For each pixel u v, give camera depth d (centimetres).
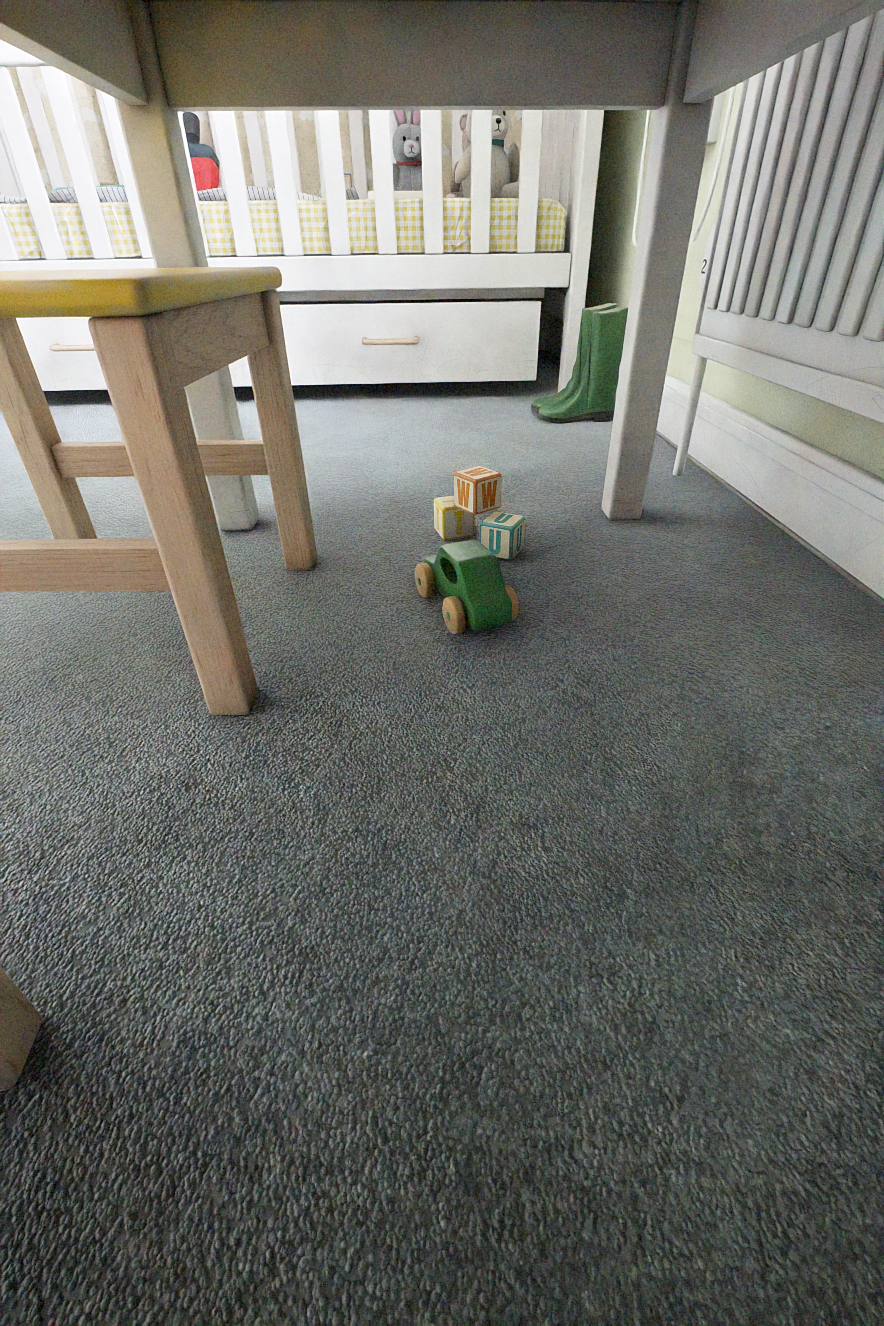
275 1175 21.6
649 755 39.5
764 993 26.8
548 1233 20.3
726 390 86.1
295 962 28.2
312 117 163.2
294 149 163.1
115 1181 21.5
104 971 27.9
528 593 58.3
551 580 60.6
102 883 31.8
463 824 34.9
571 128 120.5
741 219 61.5
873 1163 21.7
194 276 33.7
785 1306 18.8
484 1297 19.0
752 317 60.9
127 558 36.7
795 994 26.7
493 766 38.8
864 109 44.1
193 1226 20.5
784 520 70.9
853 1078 24.0
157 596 58.6
